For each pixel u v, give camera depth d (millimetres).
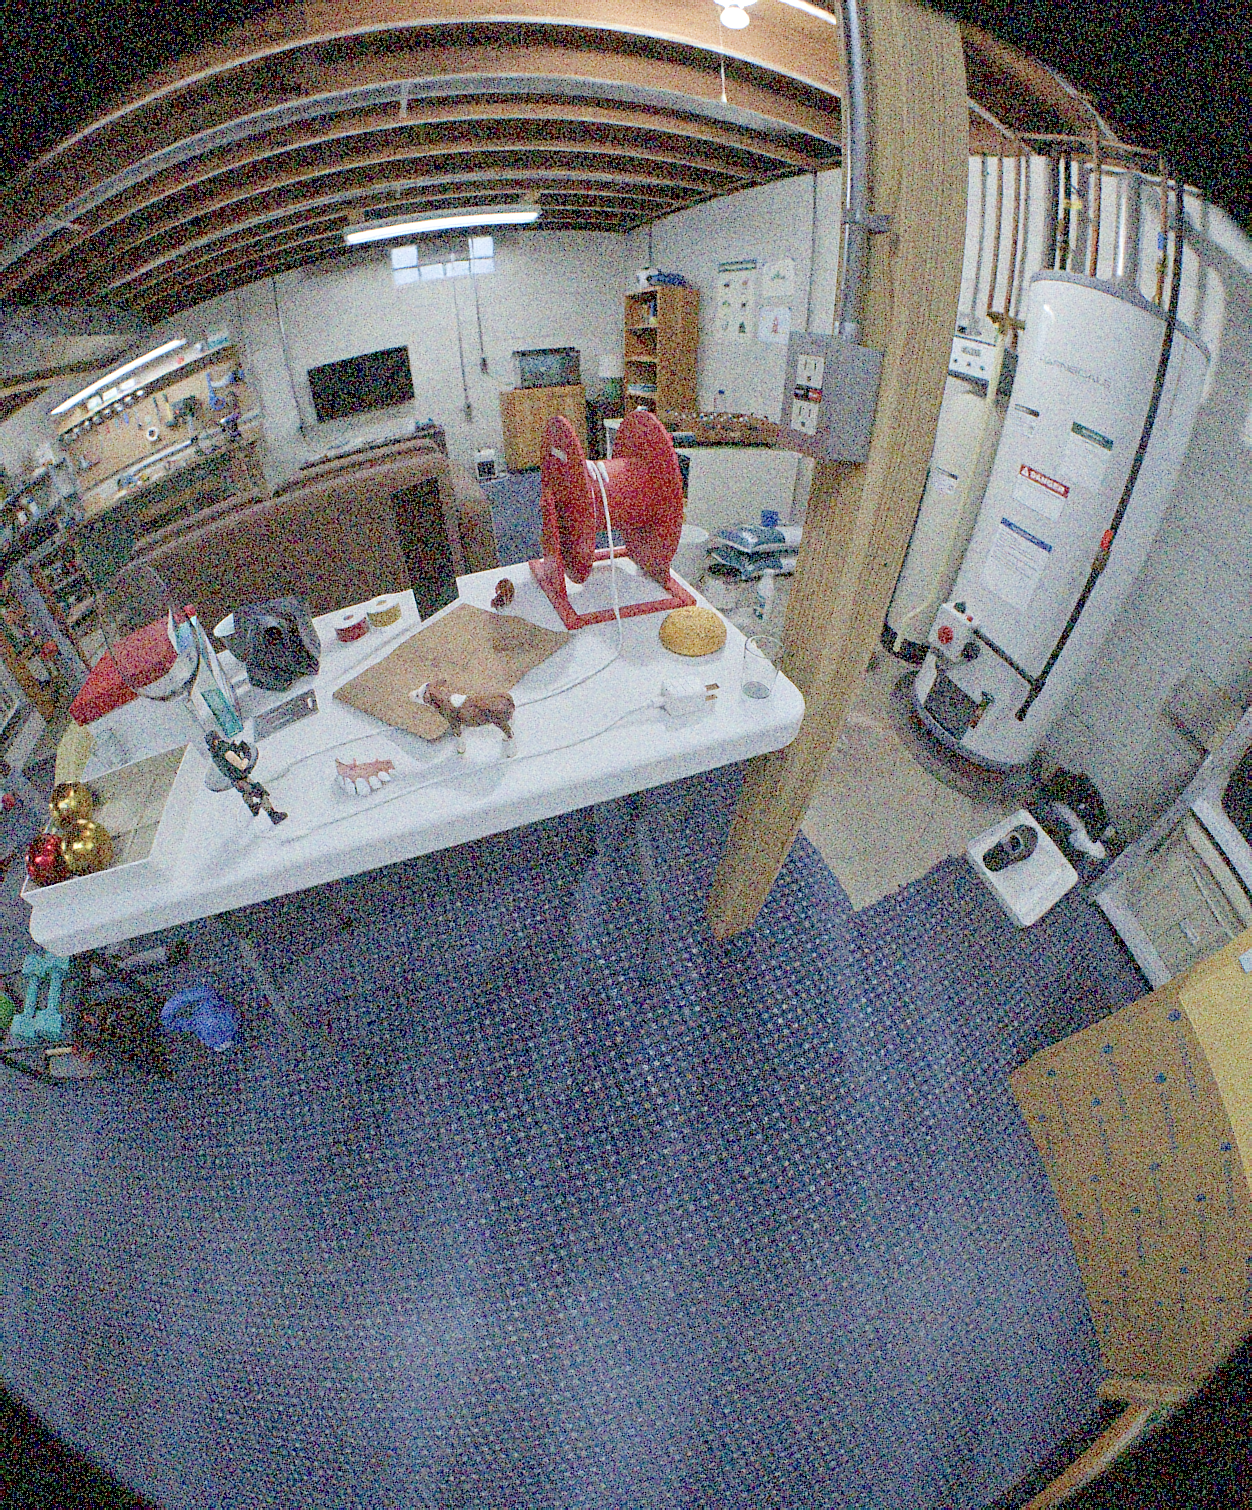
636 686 488
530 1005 986
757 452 2119
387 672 496
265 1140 744
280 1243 597
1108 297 310
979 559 1034
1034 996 890
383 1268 602
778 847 824
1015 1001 892
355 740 449
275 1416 296
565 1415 413
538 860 1226
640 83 493
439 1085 867
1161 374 305
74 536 2154
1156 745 979
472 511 1402
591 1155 782
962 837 1226
